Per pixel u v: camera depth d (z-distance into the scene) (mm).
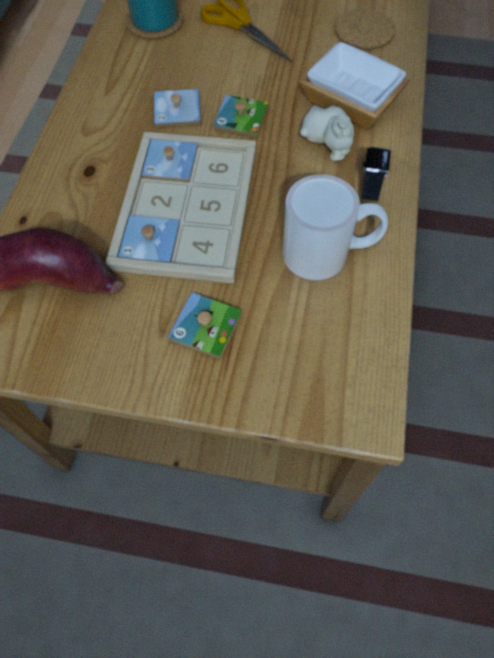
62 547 969
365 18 915
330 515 942
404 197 749
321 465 886
